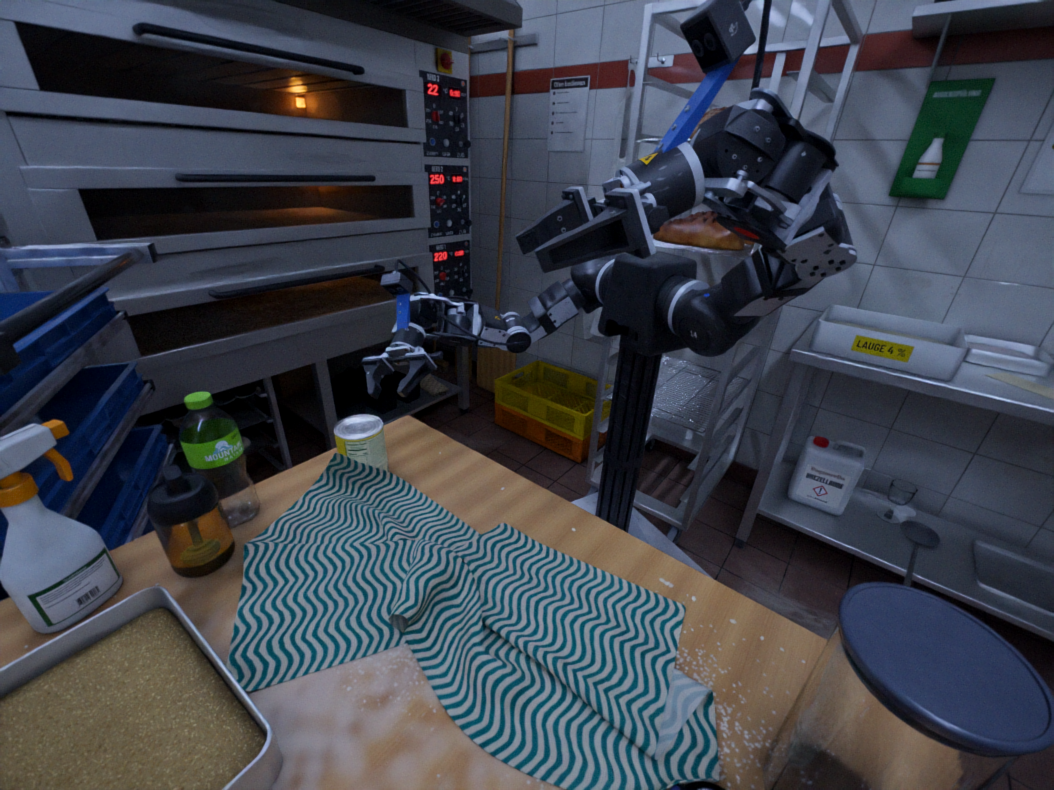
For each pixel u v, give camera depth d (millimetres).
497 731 424
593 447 1889
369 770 396
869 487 1882
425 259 2069
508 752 410
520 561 606
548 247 333
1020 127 1316
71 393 1074
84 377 1071
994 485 1624
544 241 431
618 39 1917
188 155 1317
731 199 426
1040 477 1540
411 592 497
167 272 1365
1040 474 1537
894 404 1732
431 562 538
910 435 1733
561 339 2650
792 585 1684
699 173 357
